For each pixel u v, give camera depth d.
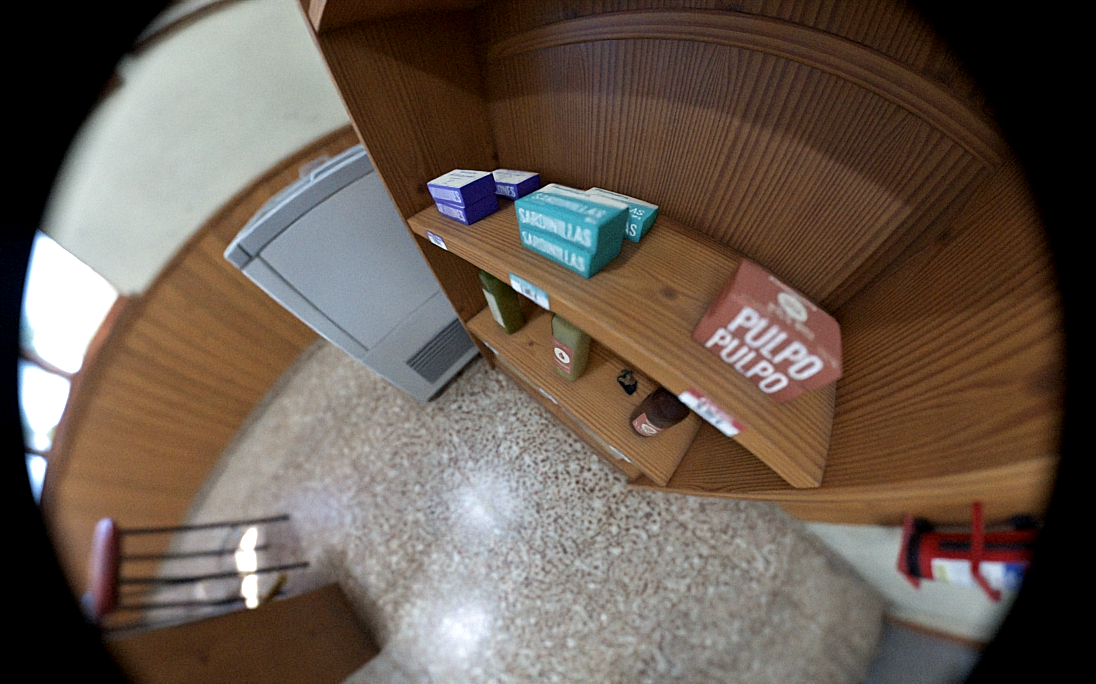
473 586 0.601
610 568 0.605
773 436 0.141
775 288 0.133
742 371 0.166
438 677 0.421
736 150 0.165
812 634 0.315
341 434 0.896
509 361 0.616
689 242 0.261
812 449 0.129
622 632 0.492
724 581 0.519
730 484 0.242
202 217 0.355
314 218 0.287
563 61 0.187
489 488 0.765
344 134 0.629
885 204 0.080
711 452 0.353
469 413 0.907
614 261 0.246
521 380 0.869
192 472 0.601
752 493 0.194
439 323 0.721
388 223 0.412
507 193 0.341
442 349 0.802
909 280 0.081
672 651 0.430
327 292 0.389
